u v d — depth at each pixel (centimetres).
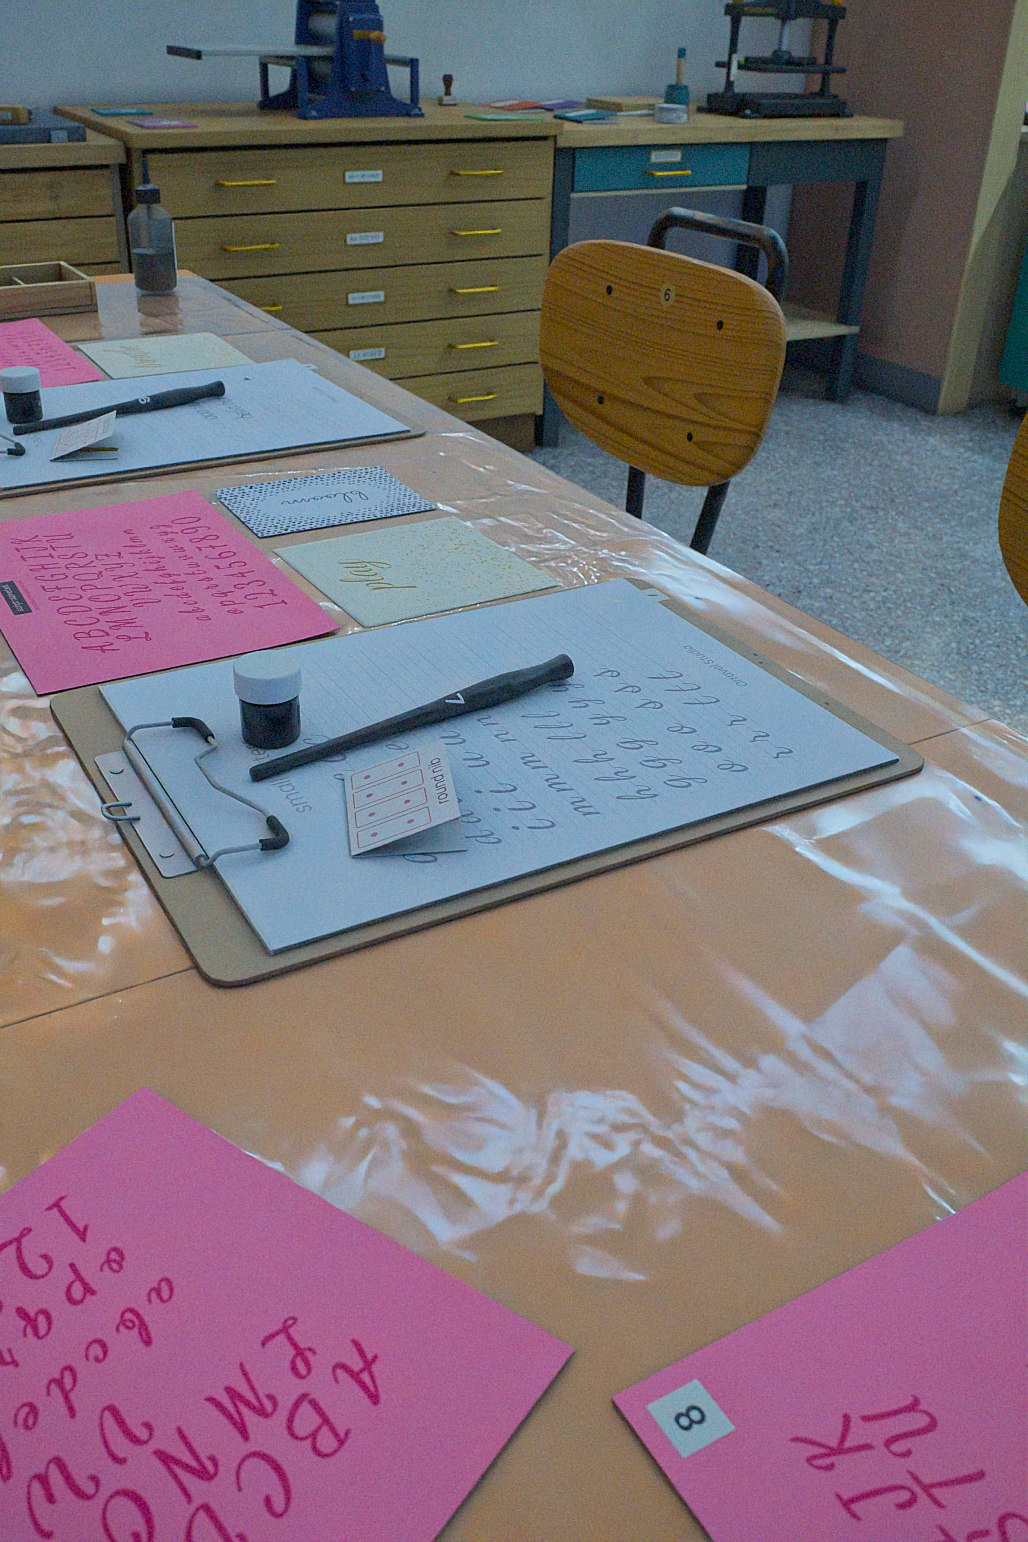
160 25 307.0
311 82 309.3
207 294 144.6
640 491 155.5
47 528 84.2
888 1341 35.7
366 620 74.0
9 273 140.1
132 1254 37.4
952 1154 41.8
